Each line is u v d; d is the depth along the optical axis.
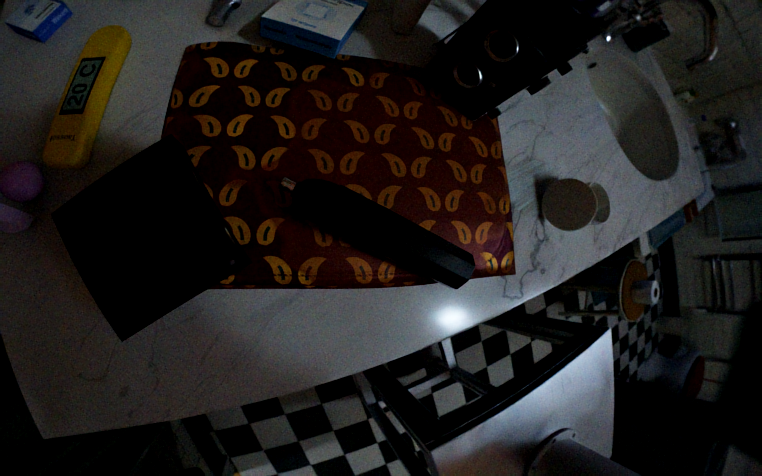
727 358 1.284
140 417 0.157
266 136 0.204
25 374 0.129
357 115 0.226
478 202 0.251
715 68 0.681
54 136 0.138
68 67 0.155
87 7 0.158
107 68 0.154
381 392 0.468
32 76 0.143
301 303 0.204
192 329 0.179
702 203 1.138
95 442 0.249
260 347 0.192
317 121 0.216
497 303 0.251
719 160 1.174
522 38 0.159
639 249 0.812
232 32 0.202
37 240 0.144
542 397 0.337
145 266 0.147
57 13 0.138
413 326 0.226
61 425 0.133
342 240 0.214
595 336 0.392
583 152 0.315
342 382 1.038
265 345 0.193
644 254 0.807
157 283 0.149
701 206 1.126
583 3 0.201
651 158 0.533
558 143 0.300
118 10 0.169
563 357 0.381
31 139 0.144
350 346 0.211
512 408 0.320
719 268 1.345
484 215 0.252
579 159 0.310
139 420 0.157
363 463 1.022
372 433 1.048
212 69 0.190
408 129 0.238
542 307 1.351
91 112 0.150
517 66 0.179
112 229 0.140
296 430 0.965
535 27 0.148
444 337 0.233
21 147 0.141
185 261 0.155
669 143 0.488
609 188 0.327
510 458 0.316
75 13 0.154
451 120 0.252
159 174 0.149
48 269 0.146
